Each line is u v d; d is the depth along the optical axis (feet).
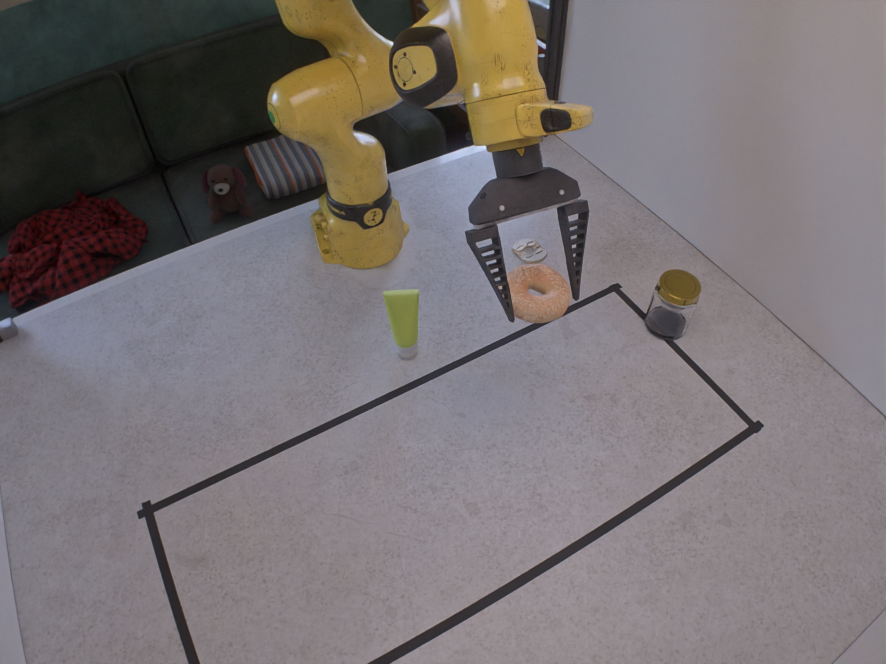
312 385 3.229
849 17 2.382
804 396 3.161
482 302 3.613
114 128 5.877
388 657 2.353
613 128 4.160
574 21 4.020
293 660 2.338
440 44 1.994
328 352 3.373
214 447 2.981
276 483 2.858
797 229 3.153
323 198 3.851
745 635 2.374
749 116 3.126
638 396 3.176
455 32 1.967
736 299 3.630
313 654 2.356
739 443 2.982
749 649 2.335
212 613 2.451
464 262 3.835
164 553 2.616
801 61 2.703
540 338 3.434
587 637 2.399
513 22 1.901
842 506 2.737
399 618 2.457
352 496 2.818
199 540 2.664
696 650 2.346
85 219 5.566
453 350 3.380
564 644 2.383
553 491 2.832
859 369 3.120
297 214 4.174
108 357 3.351
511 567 2.599
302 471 2.901
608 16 3.720
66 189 5.886
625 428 3.051
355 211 3.499
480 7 1.880
